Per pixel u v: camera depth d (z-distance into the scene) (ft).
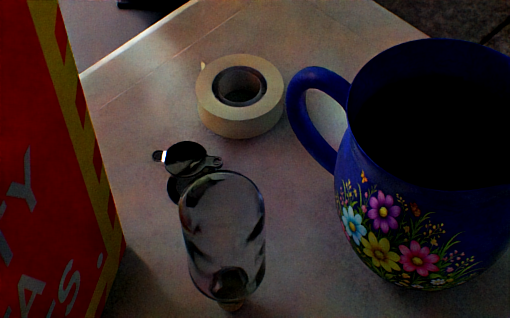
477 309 1.591
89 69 1.970
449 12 5.299
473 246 1.379
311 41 1.989
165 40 2.011
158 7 4.156
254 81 1.866
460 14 5.287
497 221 1.361
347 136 1.452
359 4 2.067
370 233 1.424
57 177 1.265
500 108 1.508
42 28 1.127
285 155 1.802
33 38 1.105
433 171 1.703
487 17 5.268
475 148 1.632
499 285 1.619
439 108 1.603
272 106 1.798
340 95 1.481
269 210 1.725
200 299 1.614
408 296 1.609
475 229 1.354
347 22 2.033
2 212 1.101
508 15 5.276
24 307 1.224
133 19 4.128
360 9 2.057
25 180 1.155
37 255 1.239
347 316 1.588
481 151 1.625
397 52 1.451
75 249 1.392
